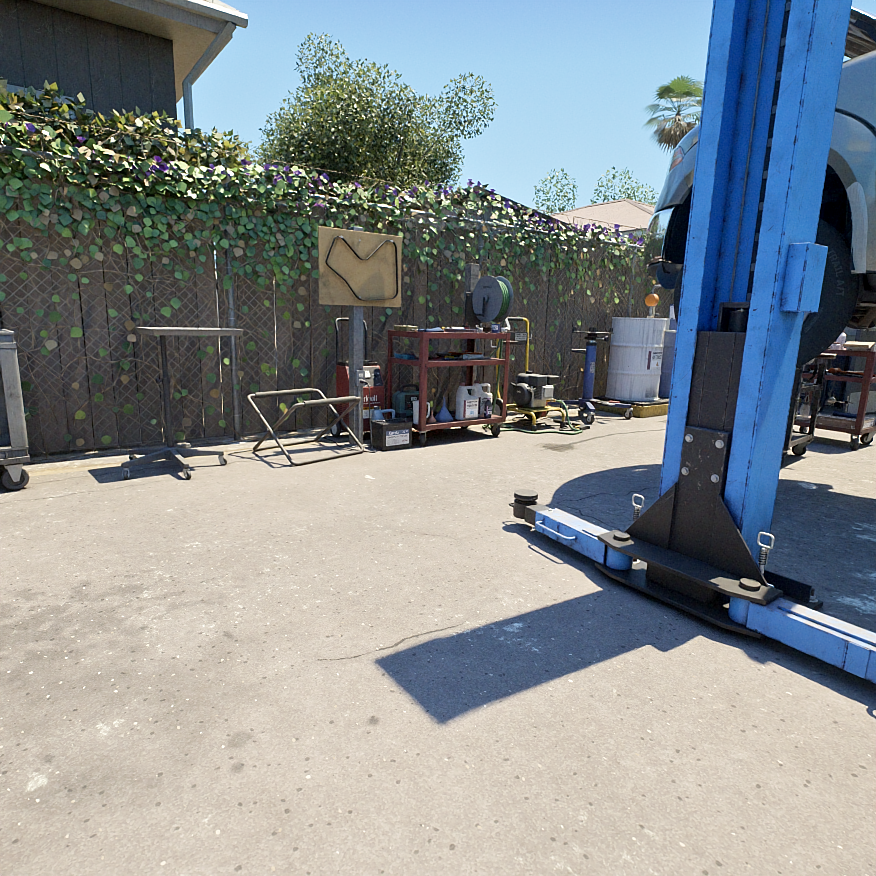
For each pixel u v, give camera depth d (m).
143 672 1.580
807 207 1.794
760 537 2.030
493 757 1.310
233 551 2.397
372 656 1.685
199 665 1.619
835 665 1.622
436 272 5.150
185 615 1.882
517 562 2.368
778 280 1.770
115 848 1.063
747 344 1.859
